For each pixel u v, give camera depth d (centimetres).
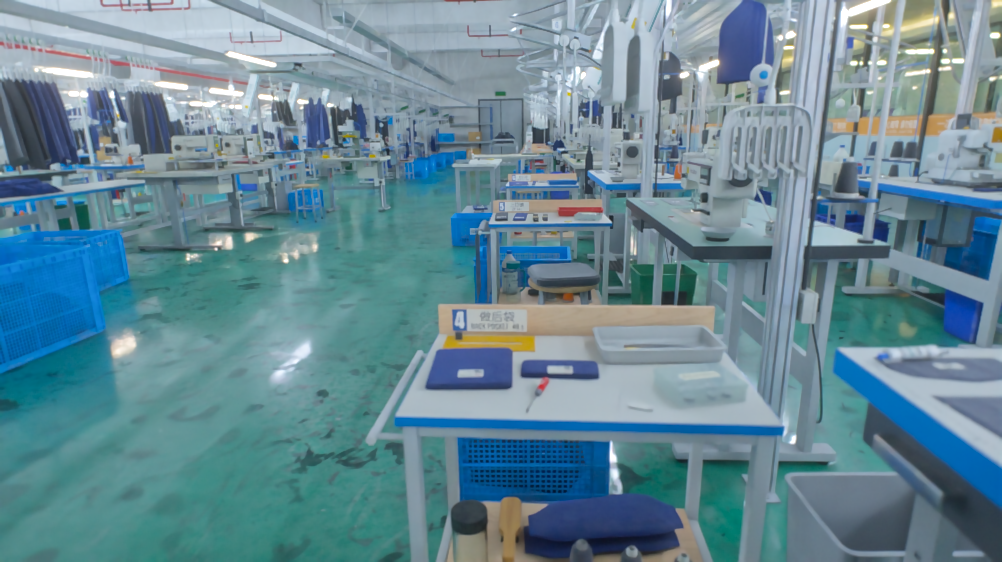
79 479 187.1
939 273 299.6
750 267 183.9
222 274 460.6
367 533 159.5
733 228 191.1
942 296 334.6
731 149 127.3
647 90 116.8
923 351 80.1
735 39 305.9
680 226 196.7
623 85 116.7
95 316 323.8
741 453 187.6
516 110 2010.1
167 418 226.6
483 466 166.4
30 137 603.9
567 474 167.0
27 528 163.9
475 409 94.9
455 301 376.5
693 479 132.2
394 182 1290.3
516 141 2037.1
